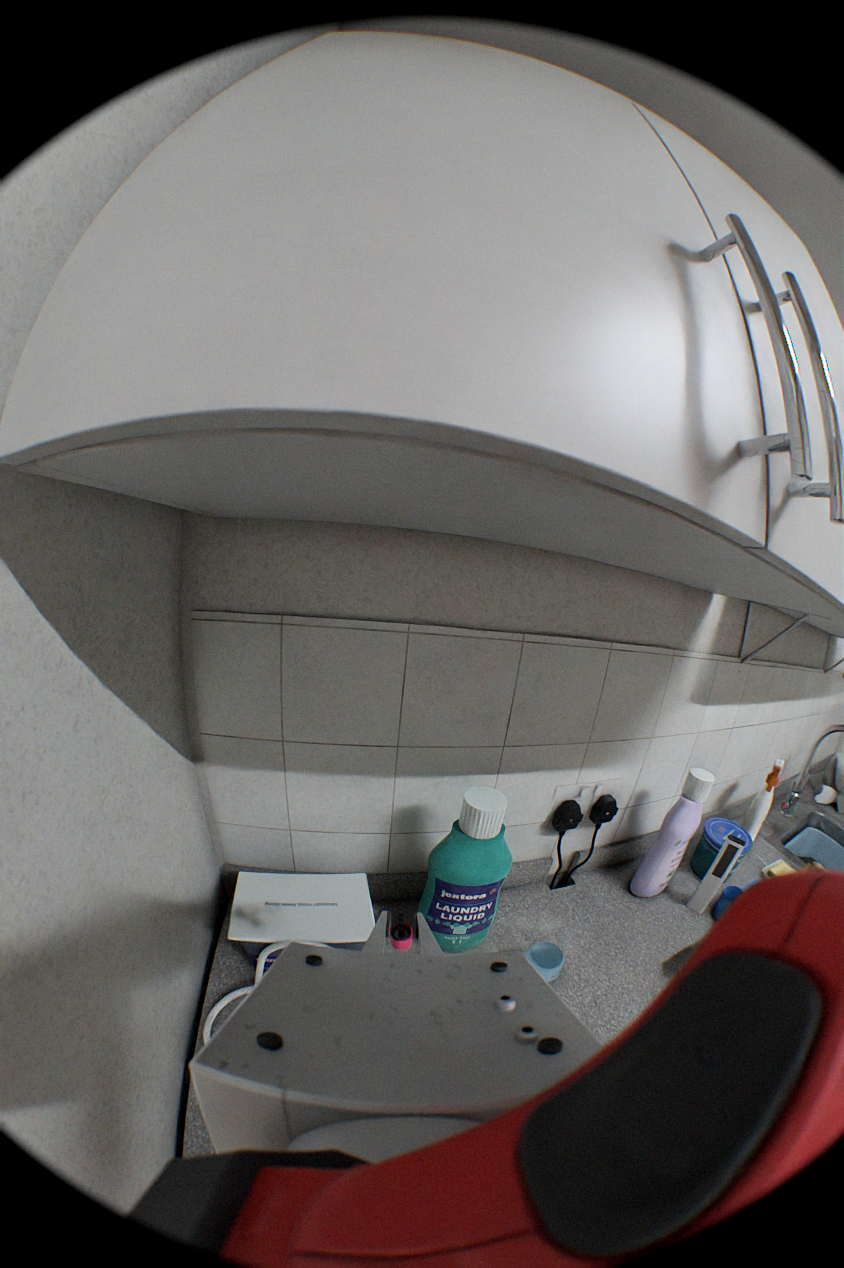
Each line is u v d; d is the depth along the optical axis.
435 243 0.078
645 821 0.614
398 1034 0.056
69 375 0.064
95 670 0.215
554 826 0.535
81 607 0.191
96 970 0.130
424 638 0.433
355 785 0.466
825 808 0.659
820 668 0.703
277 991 0.067
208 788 0.436
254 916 0.344
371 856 0.503
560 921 0.483
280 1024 0.052
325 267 0.076
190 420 0.089
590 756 0.530
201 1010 0.271
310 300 0.080
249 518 0.367
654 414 0.111
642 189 0.065
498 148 0.055
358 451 0.128
